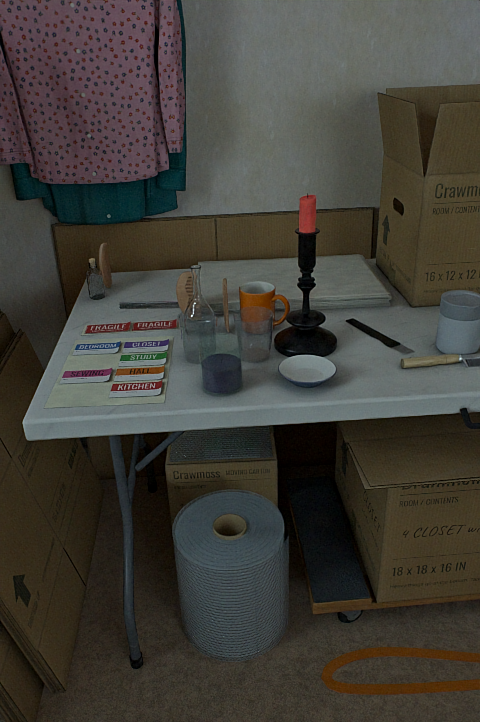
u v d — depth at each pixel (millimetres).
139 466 1592
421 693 1388
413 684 1405
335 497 1765
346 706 1367
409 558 1404
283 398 1111
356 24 1585
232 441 1745
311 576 1513
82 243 1768
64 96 1503
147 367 1232
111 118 1533
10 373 1595
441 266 1407
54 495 1650
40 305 1887
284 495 1997
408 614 1576
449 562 1418
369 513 1471
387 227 1586
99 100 1511
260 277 1583
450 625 1542
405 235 1449
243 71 1620
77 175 1595
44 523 1548
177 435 1553
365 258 1836
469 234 1376
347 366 1208
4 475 1419
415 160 1337
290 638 1526
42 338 1939
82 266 1795
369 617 1572
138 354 1281
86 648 1521
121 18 1429
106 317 1463
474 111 1224
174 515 1747
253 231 1784
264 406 1094
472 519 1362
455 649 1483
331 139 1713
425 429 1367
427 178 1310
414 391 1117
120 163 1586
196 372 1209
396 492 1309
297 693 1398
